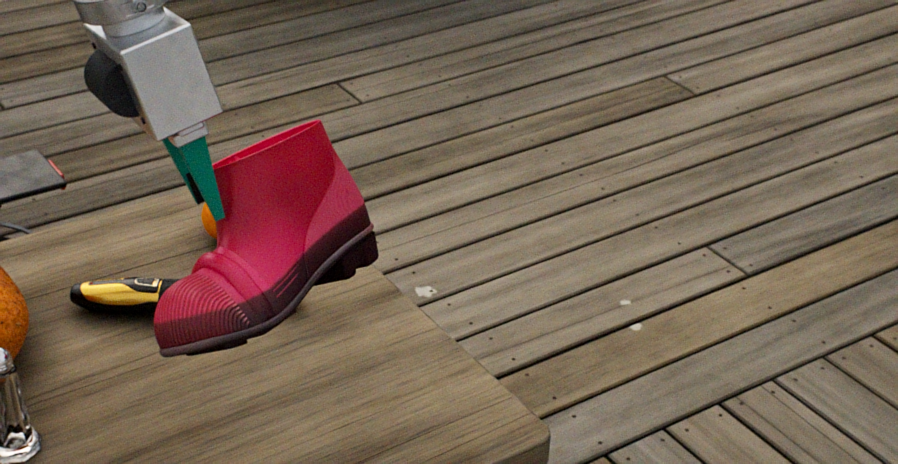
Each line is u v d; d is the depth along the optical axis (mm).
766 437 2698
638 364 2870
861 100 3903
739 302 3068
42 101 3757
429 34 4191
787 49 4171
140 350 1477
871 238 3307
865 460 2653
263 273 1210
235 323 1163
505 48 4125
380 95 3845
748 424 2730
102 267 1604
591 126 3731
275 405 1408
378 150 3586
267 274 1212
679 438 2685
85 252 1629
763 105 3868
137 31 1131
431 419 1397
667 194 3446
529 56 4089
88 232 1664
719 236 3290
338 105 3787
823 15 4387
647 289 3096
